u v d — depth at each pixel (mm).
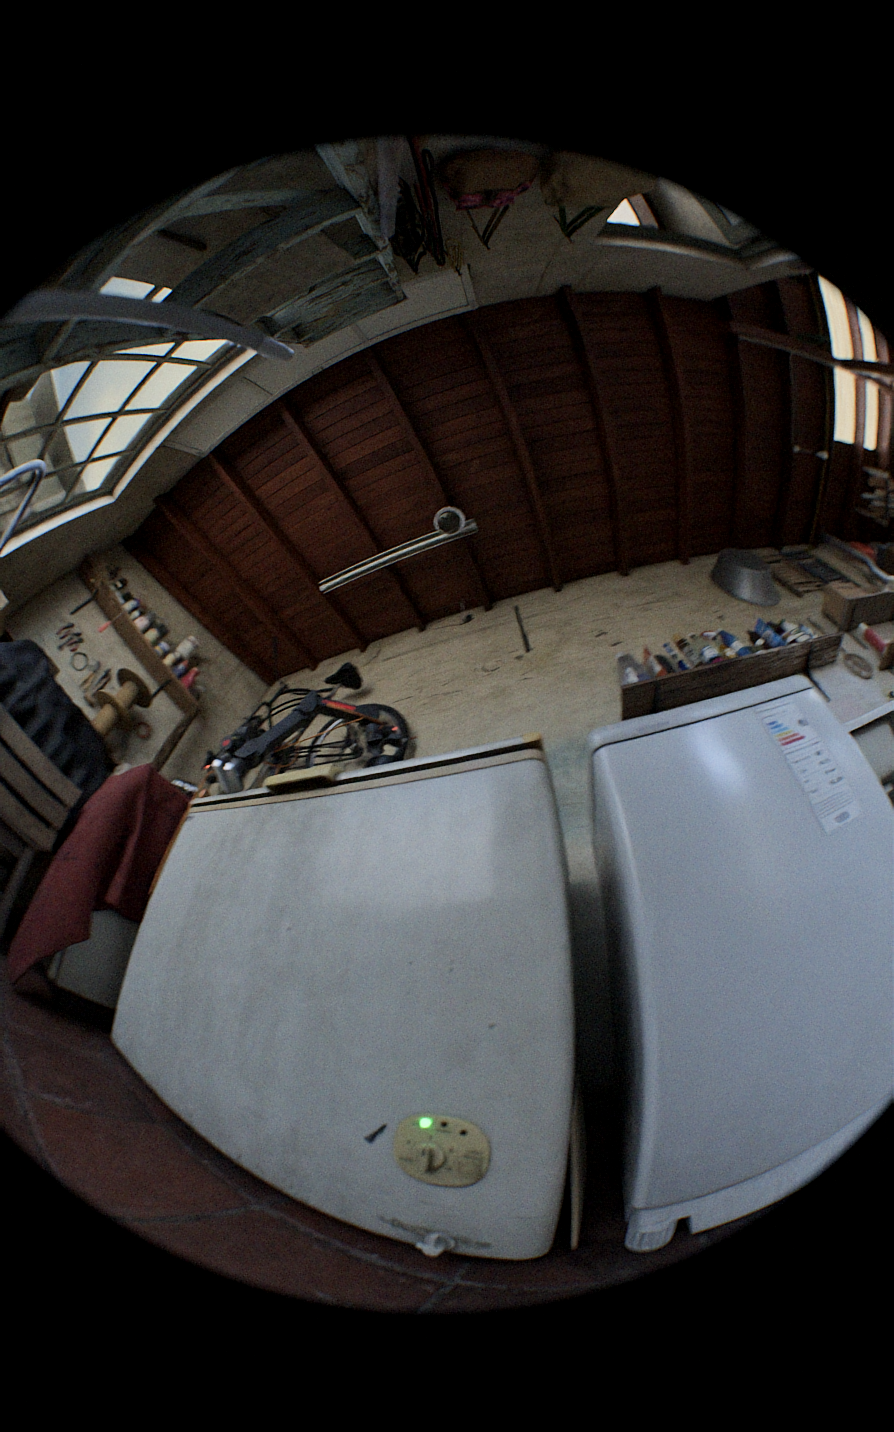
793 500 1382
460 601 2804
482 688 1998
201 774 2429
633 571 2345
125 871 672
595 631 1967
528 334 997
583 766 1347
